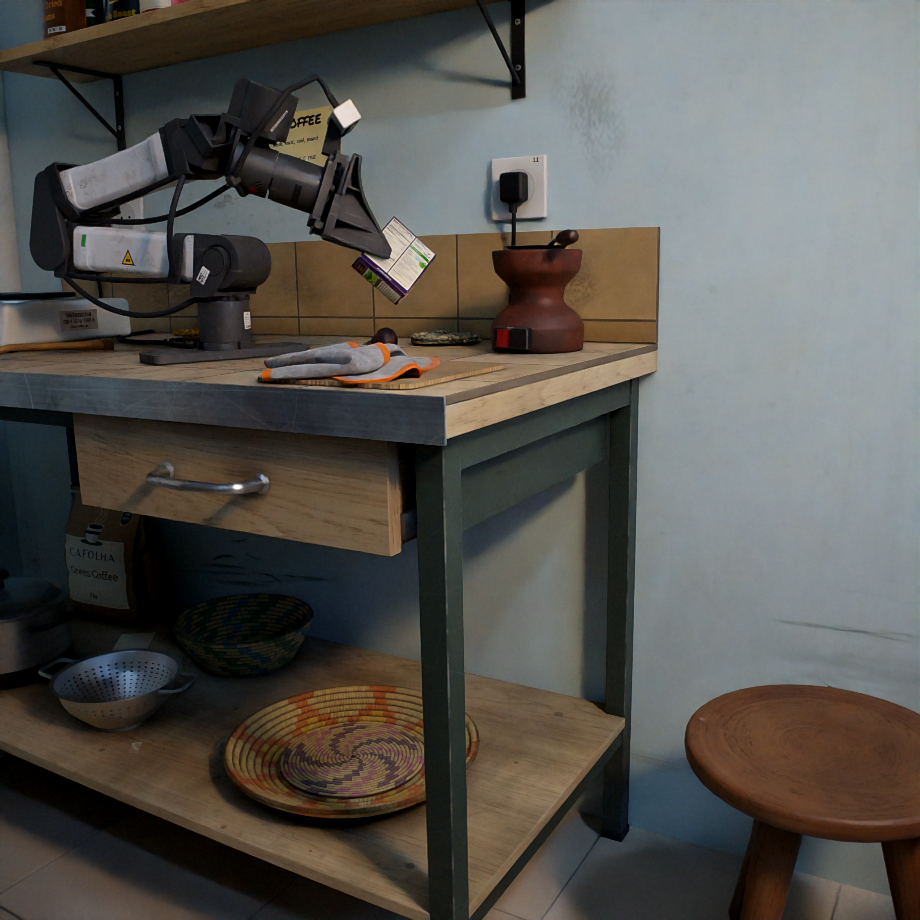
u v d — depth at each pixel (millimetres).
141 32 1315
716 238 1135
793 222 1085
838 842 1193
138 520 1622
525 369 916
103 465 979
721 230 1130
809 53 1041
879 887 1175
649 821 1332
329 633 1583
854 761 911
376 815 1051
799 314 1101
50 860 1282
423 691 835
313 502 837
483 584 1404
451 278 1327
